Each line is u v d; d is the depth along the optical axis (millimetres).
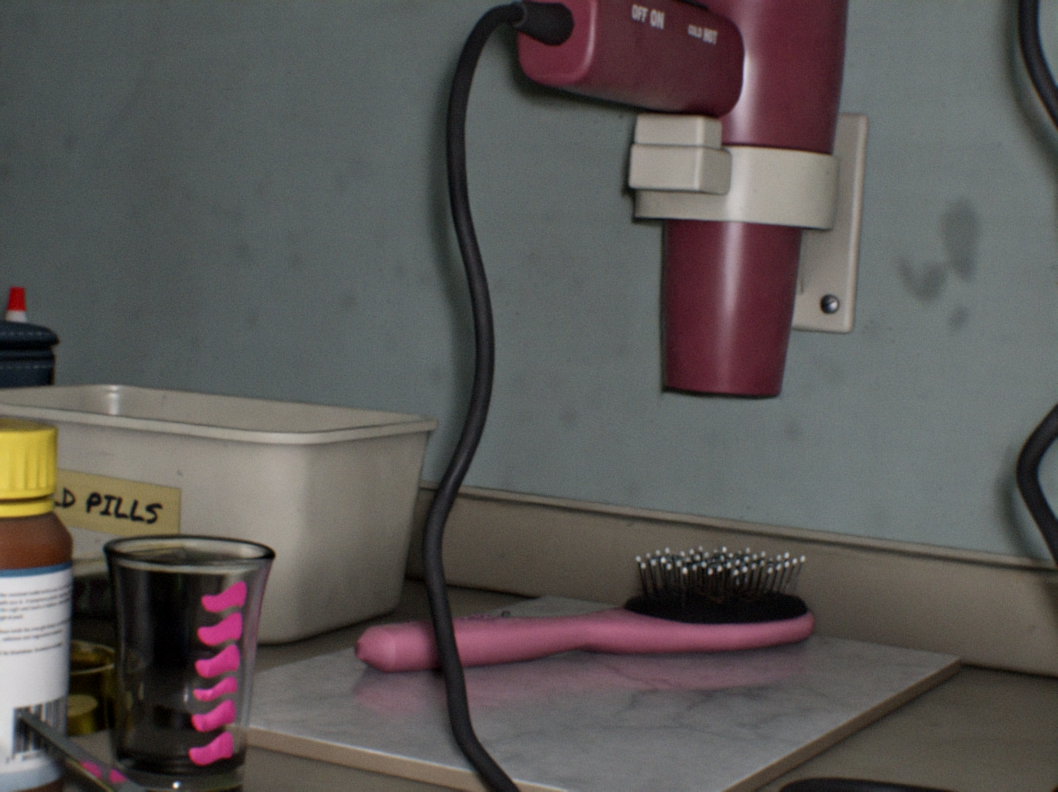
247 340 1046
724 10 771
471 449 595
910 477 869
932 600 849
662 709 698
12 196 1125
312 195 1021
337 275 1016
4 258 1130
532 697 704
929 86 858
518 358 965
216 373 1057
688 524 917
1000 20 841
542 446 960
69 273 1106
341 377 1017
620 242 935
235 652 558
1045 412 838
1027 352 841
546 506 952
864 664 801
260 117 1036
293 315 1030
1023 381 842
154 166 1073
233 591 553
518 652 756
